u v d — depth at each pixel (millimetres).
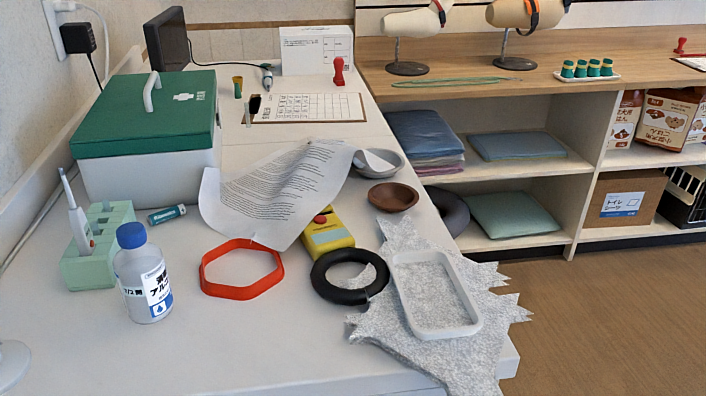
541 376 1442
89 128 633
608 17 1783
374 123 924
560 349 1528
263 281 528
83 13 914
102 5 1023
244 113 963
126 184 641
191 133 623
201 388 425
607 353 1514
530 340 1560
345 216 654
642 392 1394
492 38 1762
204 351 459
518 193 2040
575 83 1518
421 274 528
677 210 1908
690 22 1837
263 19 1645
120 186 641
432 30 1554
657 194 1858
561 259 1909
